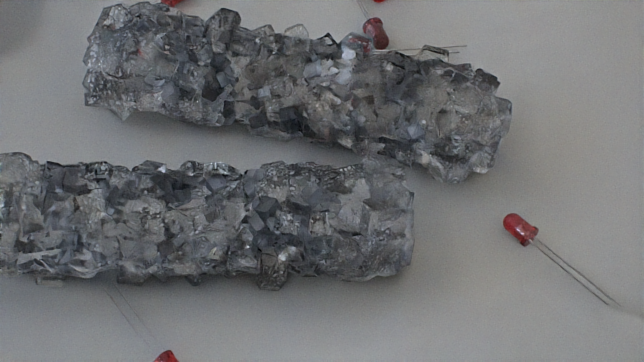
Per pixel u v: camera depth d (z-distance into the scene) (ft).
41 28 1.523
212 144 1.452
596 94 1.487
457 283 1.375
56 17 1.530
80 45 1.512
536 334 1.349
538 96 1.485
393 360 1.334
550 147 1.454
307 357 1.335
